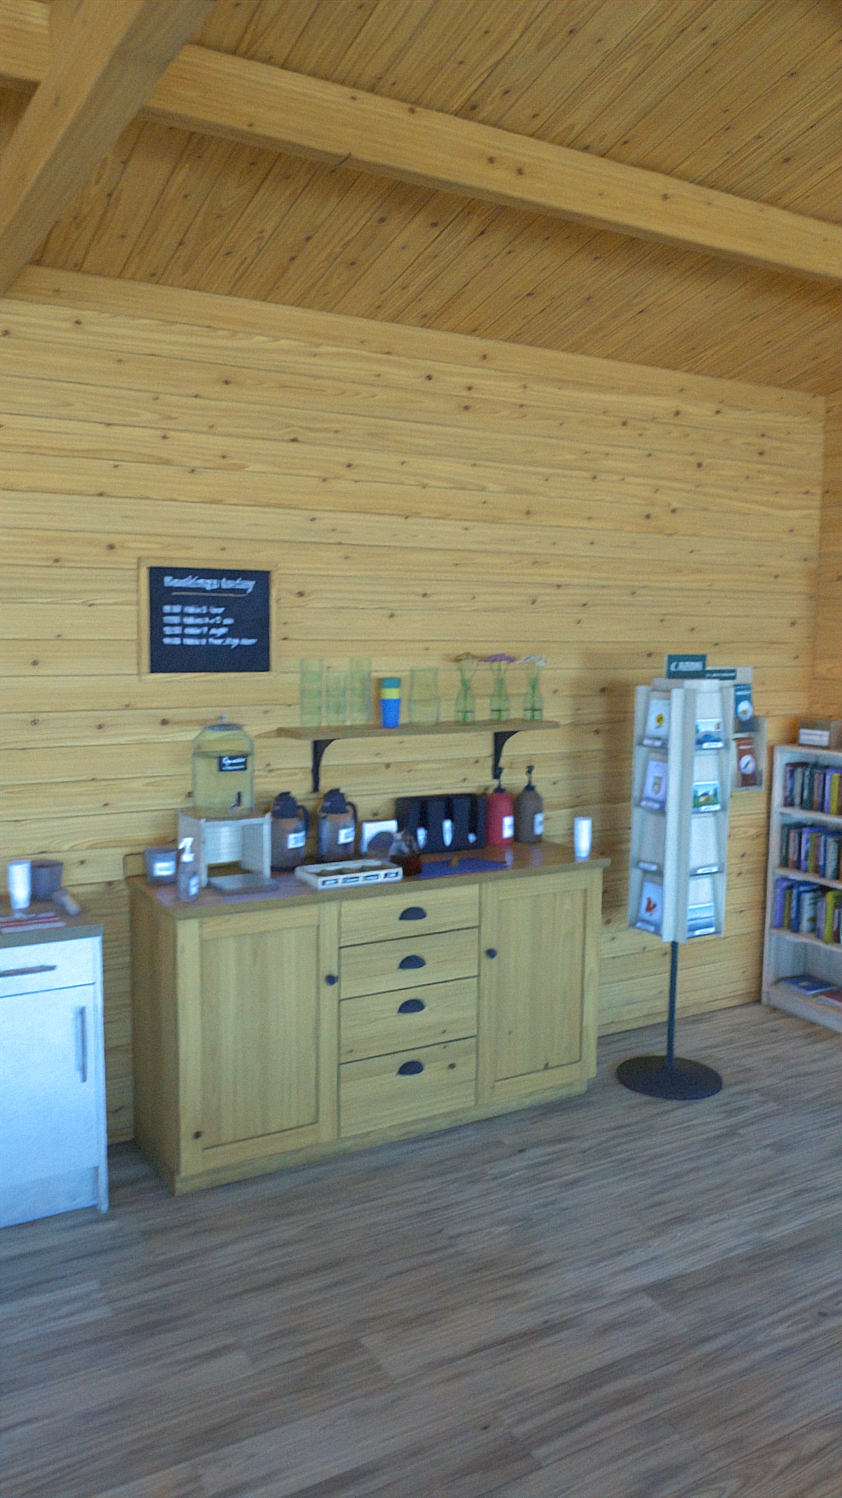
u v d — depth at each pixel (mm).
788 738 5072
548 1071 3936
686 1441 2339
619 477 4426
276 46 2504
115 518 3455
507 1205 3299
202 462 3574
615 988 4704
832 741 4793
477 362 4045
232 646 3684
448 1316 2762
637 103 2838
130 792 3571
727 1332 2708
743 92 2838
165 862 3458
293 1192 3360
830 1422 2398
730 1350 2639
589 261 3593
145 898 3386
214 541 3622
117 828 3562
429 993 3647
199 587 3606
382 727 3844
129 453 3455
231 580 3658
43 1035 3082
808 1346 2655
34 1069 3079
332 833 3748
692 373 4559
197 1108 3277
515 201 2929
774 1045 4591
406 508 3962
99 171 2871
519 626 4260
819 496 5008
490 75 2676
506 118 2842
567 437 4280
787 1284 2909
